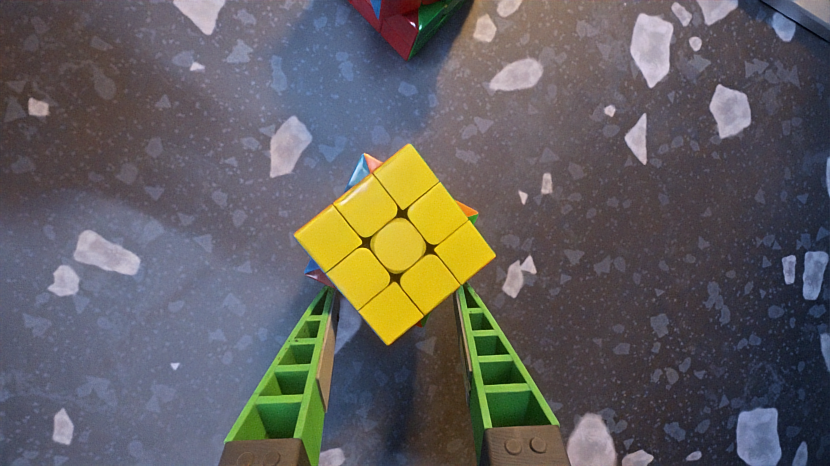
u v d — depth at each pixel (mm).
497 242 228
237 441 123
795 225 258
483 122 223
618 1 231
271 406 136
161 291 203
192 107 200
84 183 195
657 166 240
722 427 259
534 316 234
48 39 189
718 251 250
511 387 138
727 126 246
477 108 222
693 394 254
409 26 179
